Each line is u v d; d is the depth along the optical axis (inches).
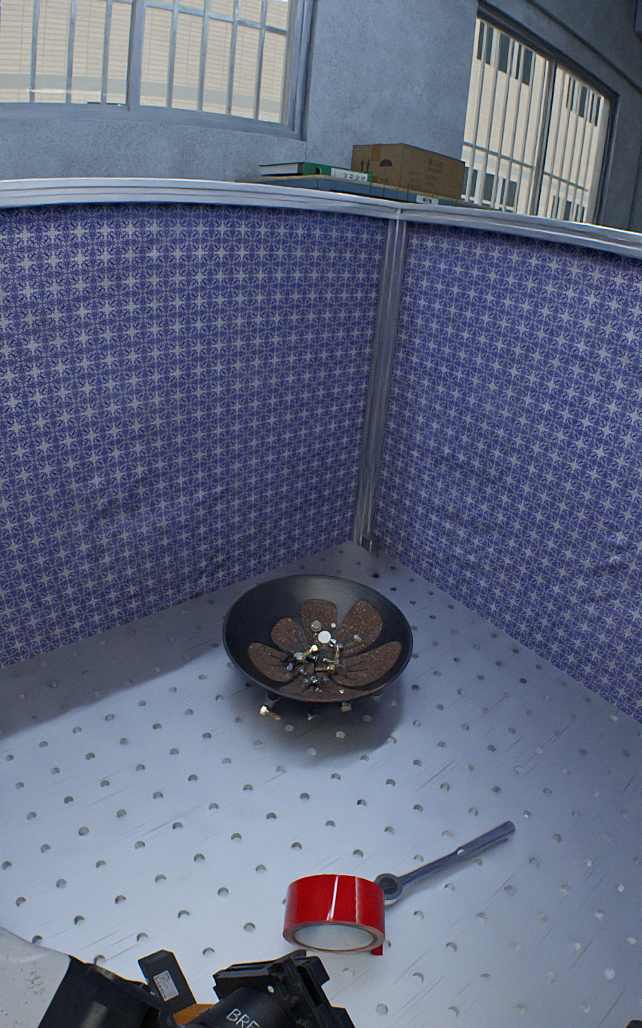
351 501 44.84
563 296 27.98
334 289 34.60
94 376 27.11
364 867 22.36
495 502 35.67
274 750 27.86
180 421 31.74
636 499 27.89
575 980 17.46
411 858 22.86
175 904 19.92
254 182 70.09
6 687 29.01
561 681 33.74
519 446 33.10
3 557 27.73
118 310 26.37
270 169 70.14
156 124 62.77
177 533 35.06
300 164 65.95
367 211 31.97
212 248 28.09
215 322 30.33
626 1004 16.25
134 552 33.47
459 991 17.38
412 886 21.61
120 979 9.76
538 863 22.65
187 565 36.70
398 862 22.66
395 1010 16.71
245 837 23.23
